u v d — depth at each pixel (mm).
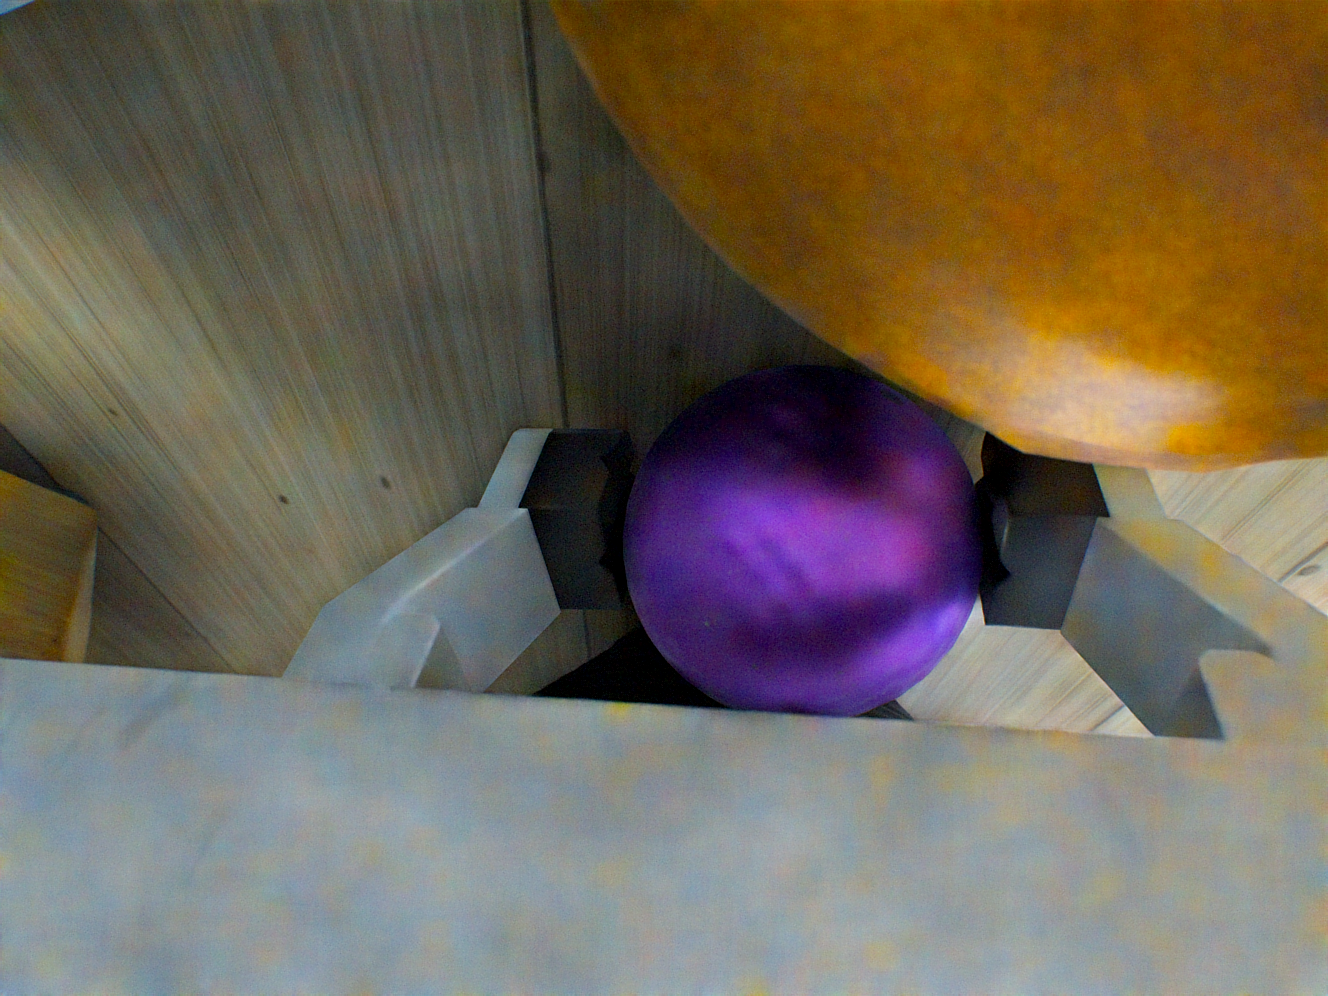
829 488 79
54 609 148
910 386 60
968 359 54
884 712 132
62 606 149
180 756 62
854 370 104
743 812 53
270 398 130
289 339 118
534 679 203
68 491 165
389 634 79
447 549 88
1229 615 68
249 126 90
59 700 69
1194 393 52
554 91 81
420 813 56
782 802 53
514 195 92
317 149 91
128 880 55
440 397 122
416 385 121
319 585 182
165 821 58
